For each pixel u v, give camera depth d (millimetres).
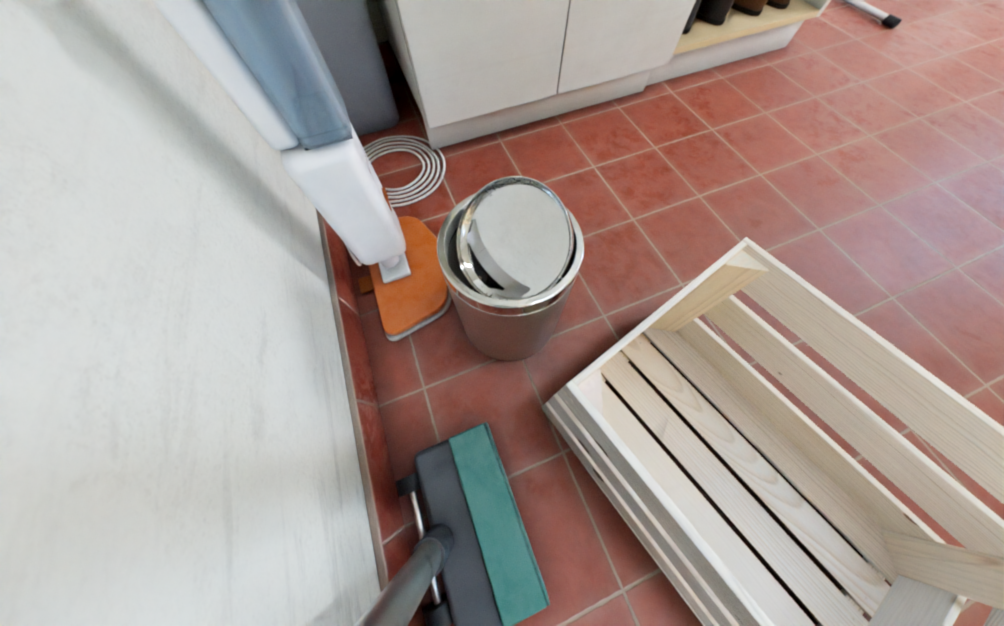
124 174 247
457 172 838
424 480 483
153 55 332
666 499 277
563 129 910
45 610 134
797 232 736
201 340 261
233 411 267
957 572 387
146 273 235
